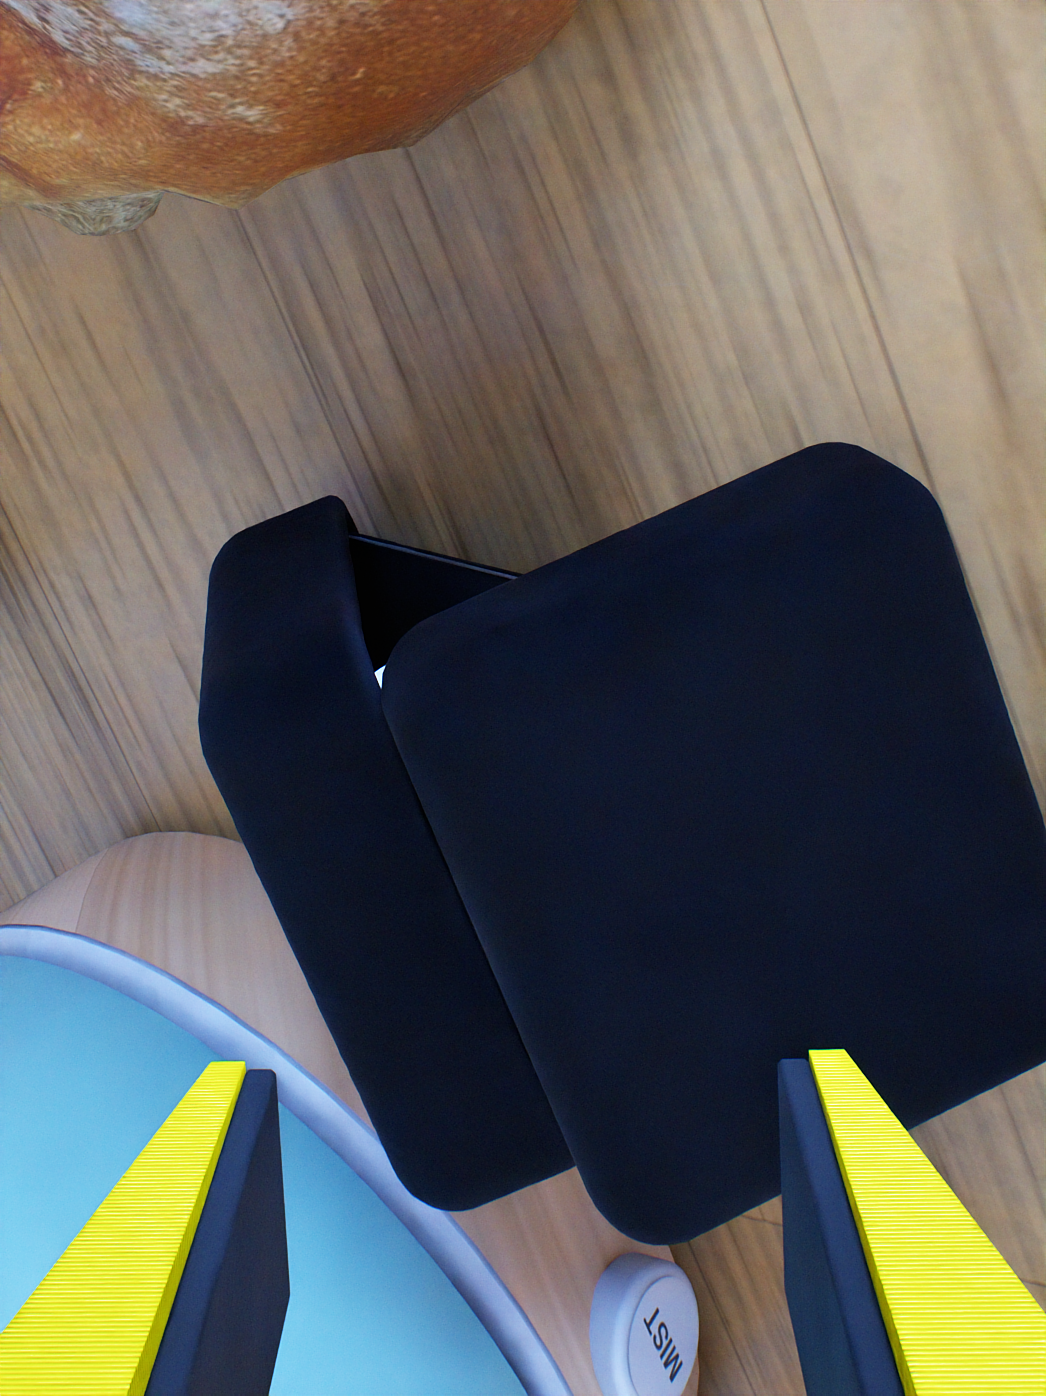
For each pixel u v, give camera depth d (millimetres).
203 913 228
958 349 151
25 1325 88
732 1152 153
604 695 143
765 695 146
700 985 150
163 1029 211
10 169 149
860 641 147
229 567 187
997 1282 87
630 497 180
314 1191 199
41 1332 87
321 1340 188
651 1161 152
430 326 186
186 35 122
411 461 197
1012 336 148
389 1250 198
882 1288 88
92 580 245
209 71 126
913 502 148
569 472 184
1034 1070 181
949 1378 80
